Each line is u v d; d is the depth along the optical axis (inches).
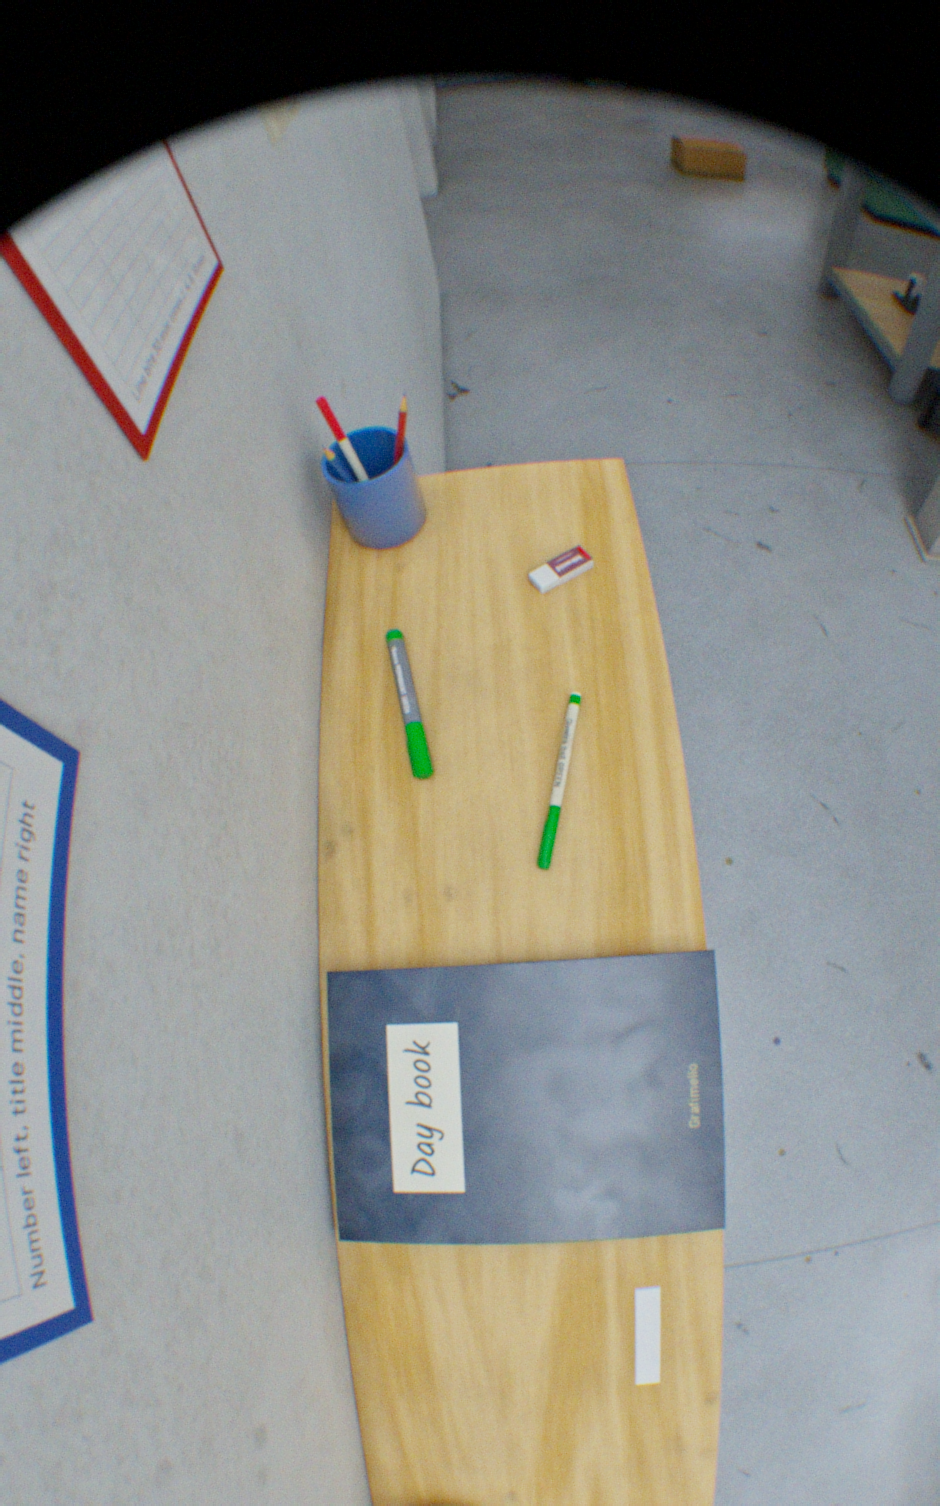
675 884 21.83
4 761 8.40
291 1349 15.71
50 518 9.14
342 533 25.90
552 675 23.65
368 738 23.85
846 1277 50.63
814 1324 50.02
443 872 22.65
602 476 25.33
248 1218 15.04
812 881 58.09
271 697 19.75
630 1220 19.33
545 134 97.05
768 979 56.89
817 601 63.38
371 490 22.00
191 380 13.45
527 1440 18.53
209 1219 13.23
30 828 9.01
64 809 9.92
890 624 62.17
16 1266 7.16
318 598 24.49
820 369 70.71
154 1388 9.58
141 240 9.39
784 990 56.55
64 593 9.84
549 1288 19.69
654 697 23.14
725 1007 56.83
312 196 20.75
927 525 61.13
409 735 23.09
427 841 22.90
